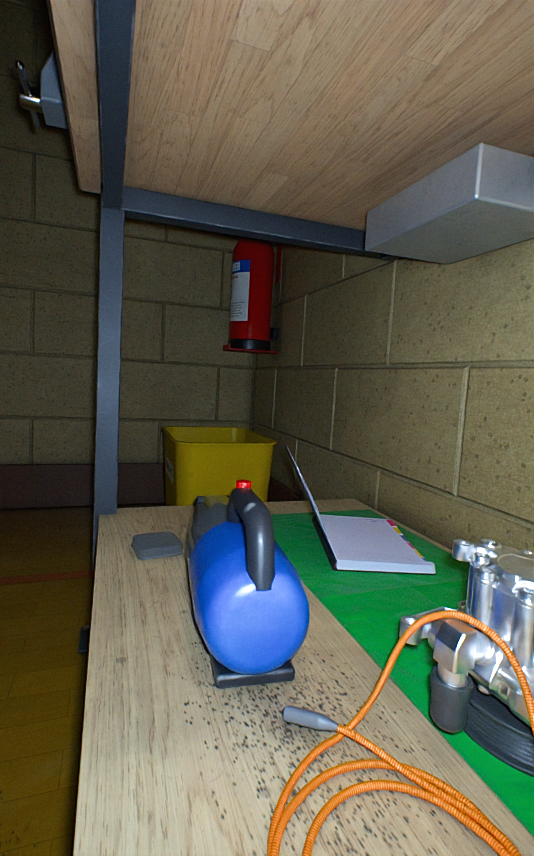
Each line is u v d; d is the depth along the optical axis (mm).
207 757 303
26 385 1551
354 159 625
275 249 1612
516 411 642
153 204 774
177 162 663
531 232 556
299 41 413
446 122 526
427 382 823
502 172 473
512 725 306
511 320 654
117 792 274
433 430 805
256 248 1461
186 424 1749
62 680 722
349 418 1087
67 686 709
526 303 631
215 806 269
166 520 786
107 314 768
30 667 748
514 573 325
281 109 519
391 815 269
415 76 451
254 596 357
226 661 359
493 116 510
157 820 258
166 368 1701
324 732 330
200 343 1734
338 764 303
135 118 554
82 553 1222
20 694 686
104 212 750
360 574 605
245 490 436
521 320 638
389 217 611
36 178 1498
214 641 356
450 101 488
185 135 587
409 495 864
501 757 310
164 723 330
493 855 249
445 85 462
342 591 553
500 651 310
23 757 576
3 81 1441
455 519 749
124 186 757
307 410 1320
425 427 825
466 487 728
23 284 1517
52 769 561
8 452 1554
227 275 1742
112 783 280
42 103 645
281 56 434
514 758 309
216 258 1721
